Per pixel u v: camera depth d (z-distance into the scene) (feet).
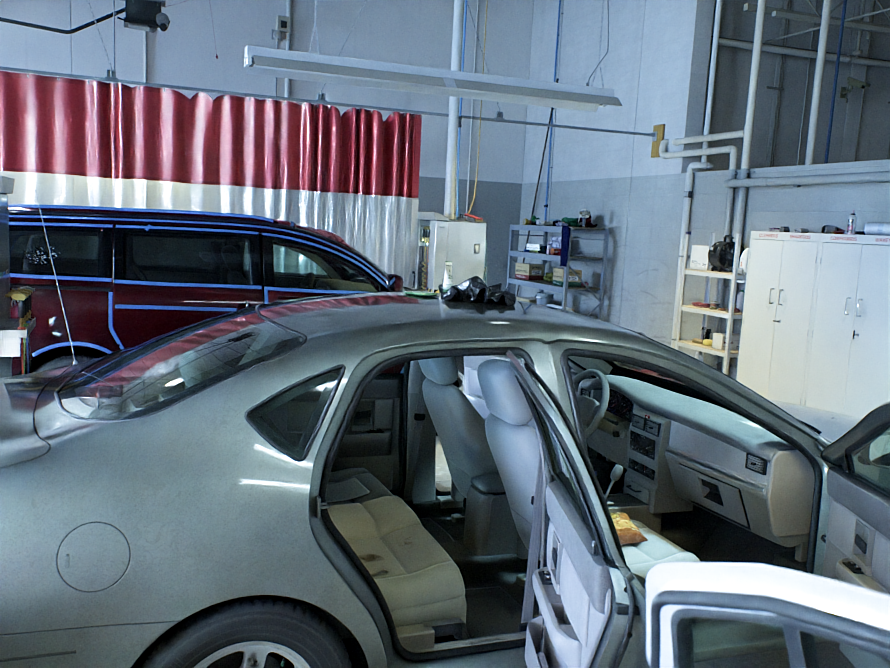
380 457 14.118
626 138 37.557
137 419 8.068
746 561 12.198
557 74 43.317
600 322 10.728
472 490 12.005
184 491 7.729
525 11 45.928
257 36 41.314
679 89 34.038
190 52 40.369
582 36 41.155
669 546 11.356
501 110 46.241
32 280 19.168
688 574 4.010
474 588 11.432
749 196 30.256
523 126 46.824
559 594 8.064
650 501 12.617
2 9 37.515
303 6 41.869
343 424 8.617
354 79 17.595
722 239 31.110
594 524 6.503
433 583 9.520
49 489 7.432
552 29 44.002
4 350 14.780
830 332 24.893
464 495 13.526
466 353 9.355
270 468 8.104
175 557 7.607
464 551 11.885
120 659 7.516
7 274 15.985
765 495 10.715
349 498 12.202
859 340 23.937
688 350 33.450
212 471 7.890
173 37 40.025
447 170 31.919
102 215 20.262
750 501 11.037
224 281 24.218
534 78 45.891
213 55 40.740
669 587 4.122
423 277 32.549
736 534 12.680
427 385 13.084
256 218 21.722
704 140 32.149
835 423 12.745
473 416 12.293
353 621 8.203
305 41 42.130
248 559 7.814
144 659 7.854
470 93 18.536
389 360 9.000
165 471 7.775
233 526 7.790
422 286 32.994
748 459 11.032
